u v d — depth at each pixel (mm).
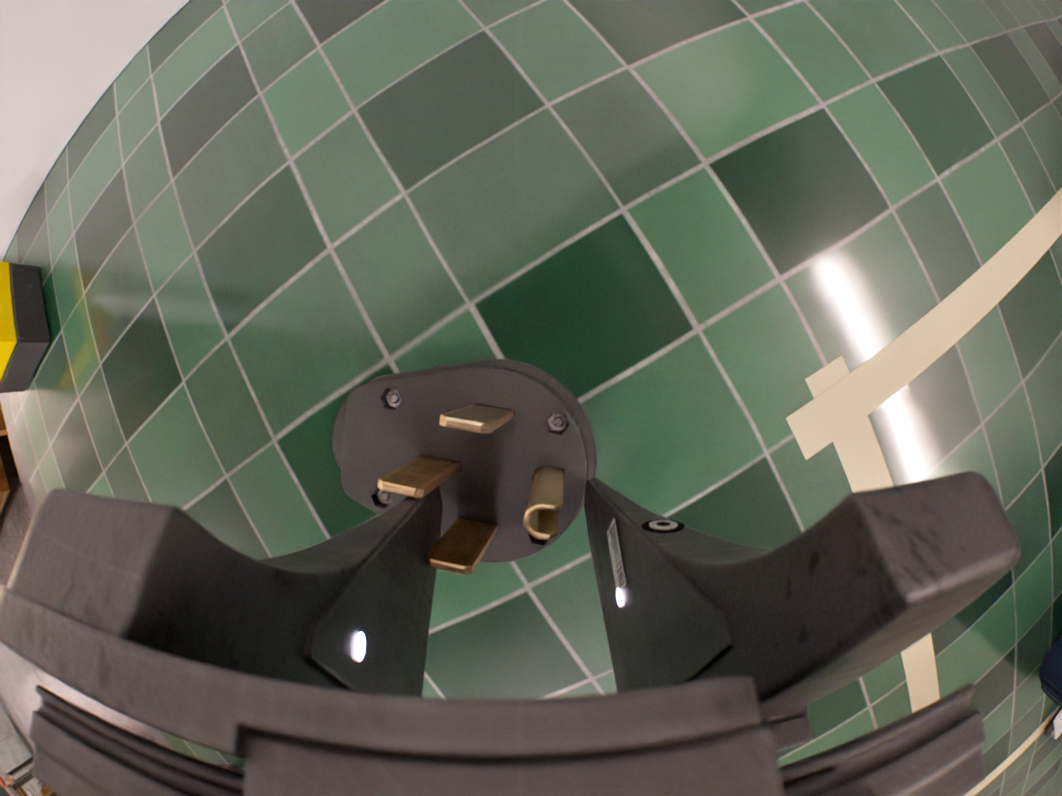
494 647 186
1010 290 149
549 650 183
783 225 164
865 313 161
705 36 162
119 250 203
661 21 164
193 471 201
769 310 166
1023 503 152
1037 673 148
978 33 136
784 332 166
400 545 94
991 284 150
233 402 195
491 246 178
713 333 170
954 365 156
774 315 166
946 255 154
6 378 195
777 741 56
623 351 174
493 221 177
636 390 174
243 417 195
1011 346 150
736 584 52
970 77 142
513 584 184
